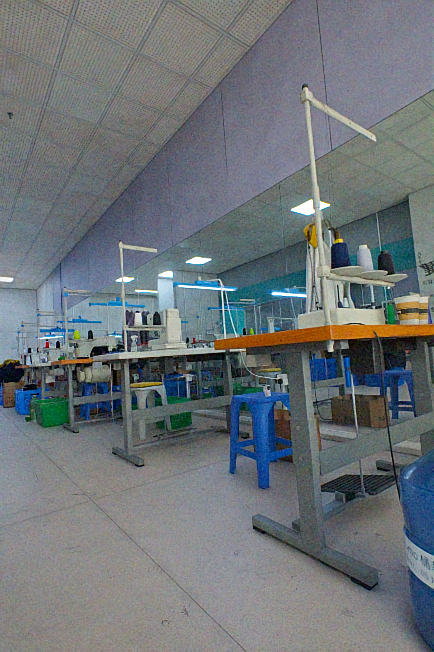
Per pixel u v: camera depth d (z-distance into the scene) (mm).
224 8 2915
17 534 1460
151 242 5049
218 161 3723
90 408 4380
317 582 1030
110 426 3793
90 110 3977
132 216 5603
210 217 3851
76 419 4450
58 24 2952
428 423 1646
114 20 2951
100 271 6907
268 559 1161
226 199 3617
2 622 956
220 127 3689
